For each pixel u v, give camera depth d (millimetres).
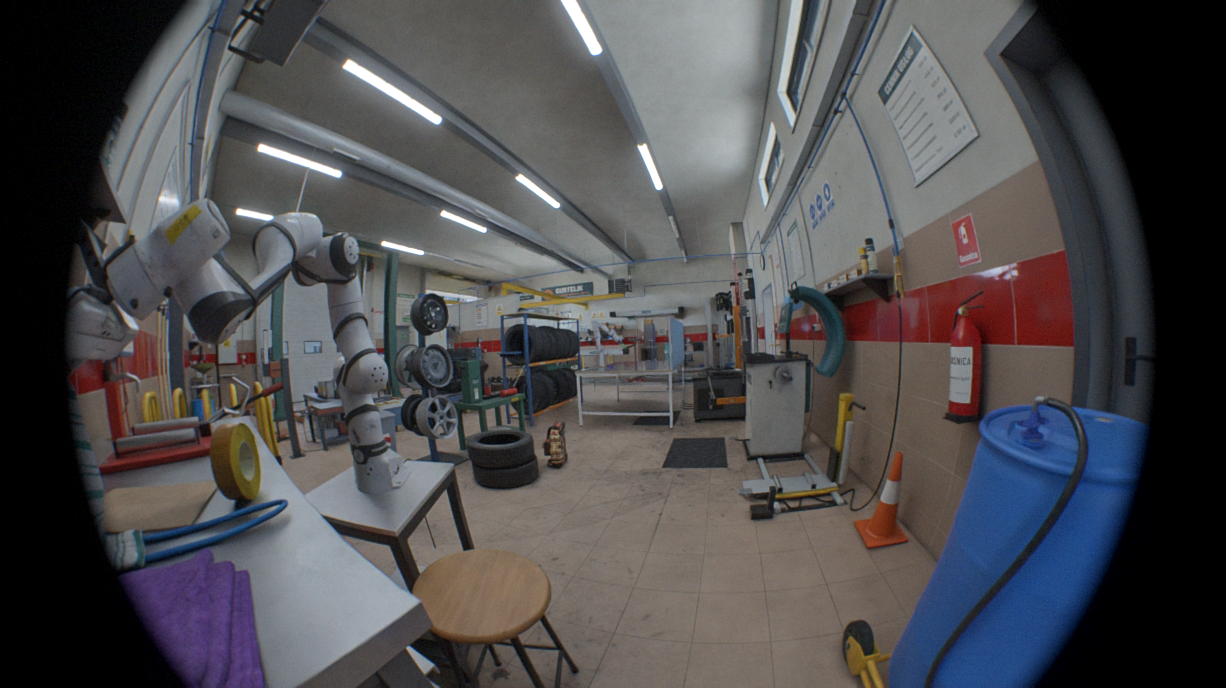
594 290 12579
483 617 389
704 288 11253
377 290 7934
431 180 3737
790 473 2093
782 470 2184
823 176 2023
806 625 658
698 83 2737
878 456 1444
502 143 3881
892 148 954
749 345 4101
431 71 2056
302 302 5225
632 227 8272
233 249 3096
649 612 940
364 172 3393
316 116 1877
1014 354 414
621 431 3951
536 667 632
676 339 4472
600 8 1645
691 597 1003
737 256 7717
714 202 6491
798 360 2404
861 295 1767
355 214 4774
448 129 2952
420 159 3737
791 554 1136
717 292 11106
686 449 3058
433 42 1662
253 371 3815
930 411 944
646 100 3154
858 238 1676
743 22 1650
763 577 1029
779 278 4463
